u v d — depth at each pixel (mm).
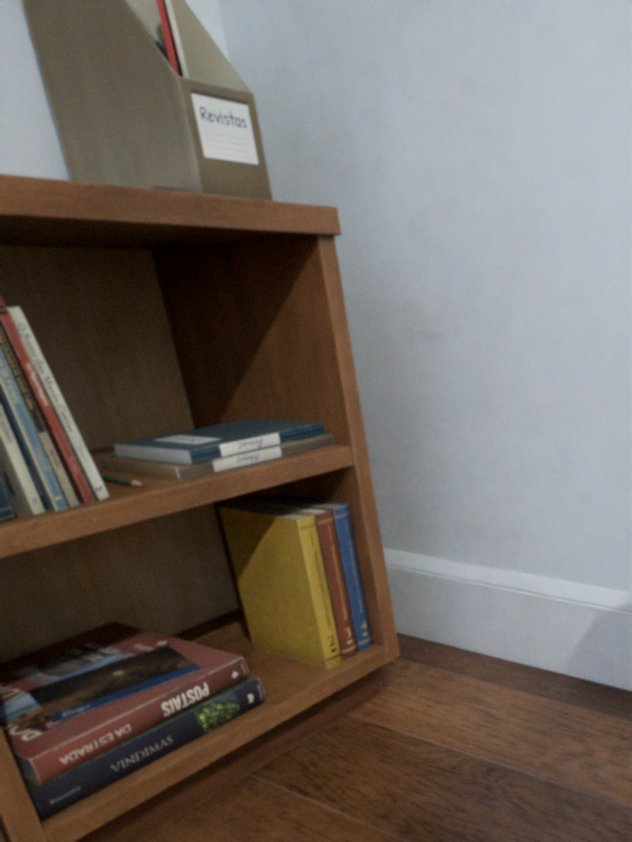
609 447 995
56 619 977
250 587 1020
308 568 944
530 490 1086
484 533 1161
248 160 845
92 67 822
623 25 799
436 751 977
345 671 1000
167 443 830
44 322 909
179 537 1103
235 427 924
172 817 859
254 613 1038
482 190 951
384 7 927
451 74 915
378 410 1178
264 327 946
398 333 1102
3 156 869
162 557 1086
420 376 1111
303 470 891
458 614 1234
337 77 996
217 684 860
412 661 1222
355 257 1091
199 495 783
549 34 841
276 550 960
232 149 827
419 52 926
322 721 1032
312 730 1019
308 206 823
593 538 1062
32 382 648
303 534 927
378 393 1165
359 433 951
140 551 1057
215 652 903
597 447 1004
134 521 730
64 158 921
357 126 1009
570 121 864
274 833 835
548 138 884
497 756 962
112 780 768
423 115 954
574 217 904
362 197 1046
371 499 988
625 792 885
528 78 870
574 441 1019
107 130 846
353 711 1079
